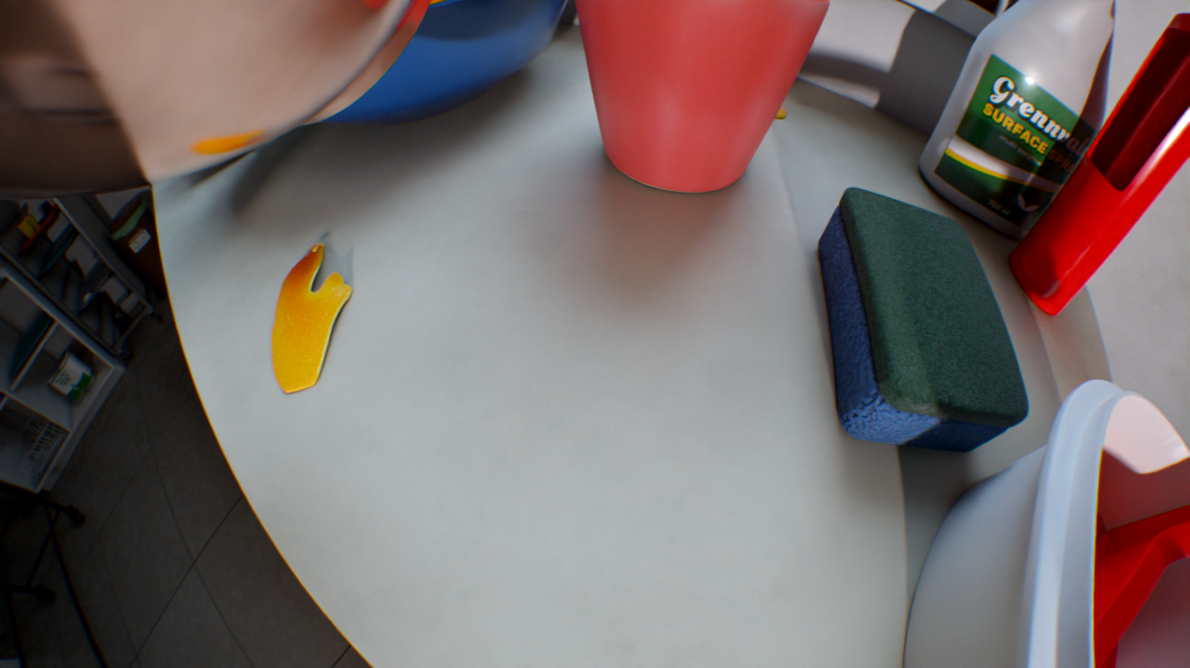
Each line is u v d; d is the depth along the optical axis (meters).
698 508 0.099
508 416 0.115
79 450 0.767
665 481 0.103
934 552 0.080
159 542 0.680
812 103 0.251
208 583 0.658
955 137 0.159
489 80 0.202
